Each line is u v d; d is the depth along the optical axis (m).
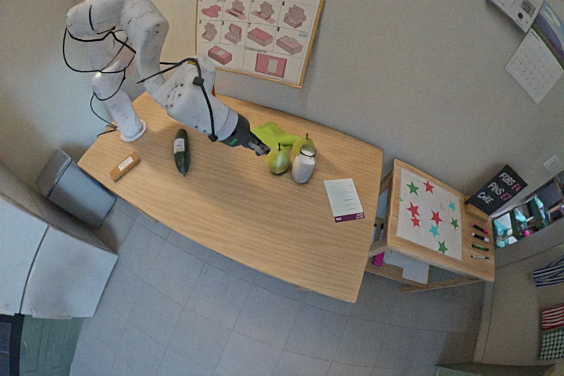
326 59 0.555
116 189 0.547
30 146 0.546
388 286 1.208
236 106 0.782
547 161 0.335
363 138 0.777
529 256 0.788
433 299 1.163
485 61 0.302
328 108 0.723
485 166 0.572
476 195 0.612
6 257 0.231
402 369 0.895
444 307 1.128
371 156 0.730
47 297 0.443
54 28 0.348
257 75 0.611
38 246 0.425
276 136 0.711
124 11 0.193
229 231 0.538
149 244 1.168
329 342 1.007
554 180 1.268
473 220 0.650
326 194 0.627
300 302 1.124
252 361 0.911
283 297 1.130
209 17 0.487
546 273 0.504
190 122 0.317
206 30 0.526
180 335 0.924
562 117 0.190
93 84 0.392
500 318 0.831
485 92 0.373
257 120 0.751
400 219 0.612
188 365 0.834
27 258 0.352
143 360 0.777
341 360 0.947
